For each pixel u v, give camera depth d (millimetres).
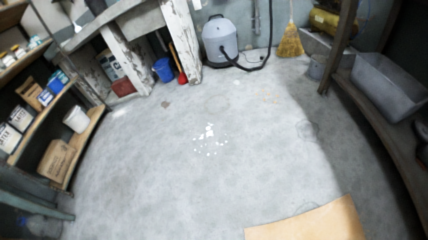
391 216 231
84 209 618
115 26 824
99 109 1207
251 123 804
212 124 870
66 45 734
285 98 866
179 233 494
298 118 739
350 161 480
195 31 1303
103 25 730
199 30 1296
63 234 484
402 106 259
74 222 552
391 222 216
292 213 445
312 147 603
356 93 506
